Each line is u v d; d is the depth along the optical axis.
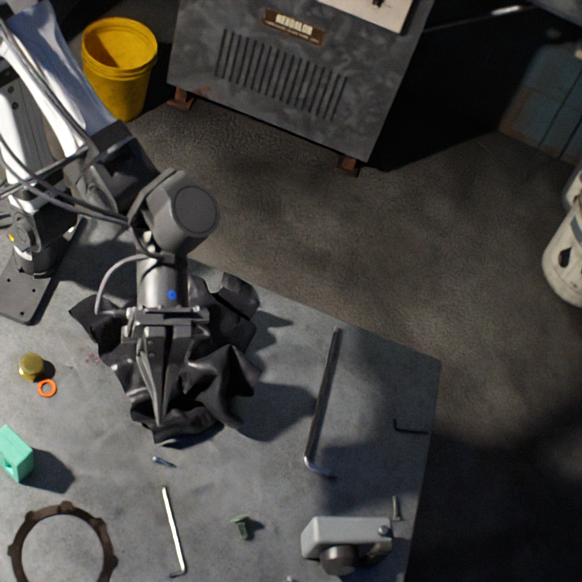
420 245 2.564
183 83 2.609
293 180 2.622
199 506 0.997
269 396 1.107
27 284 1.126
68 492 0.975
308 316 1.197
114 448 1.021
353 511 1.029
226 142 2.665
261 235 2.463
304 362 1.149
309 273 2.413
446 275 2.512
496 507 2.068
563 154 2.955
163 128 2.649
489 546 1.998
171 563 0.948
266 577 0.958
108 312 0.851
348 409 1.118
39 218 1.020
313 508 1.022
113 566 0.930
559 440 2.228
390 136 2.841
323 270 2.429
